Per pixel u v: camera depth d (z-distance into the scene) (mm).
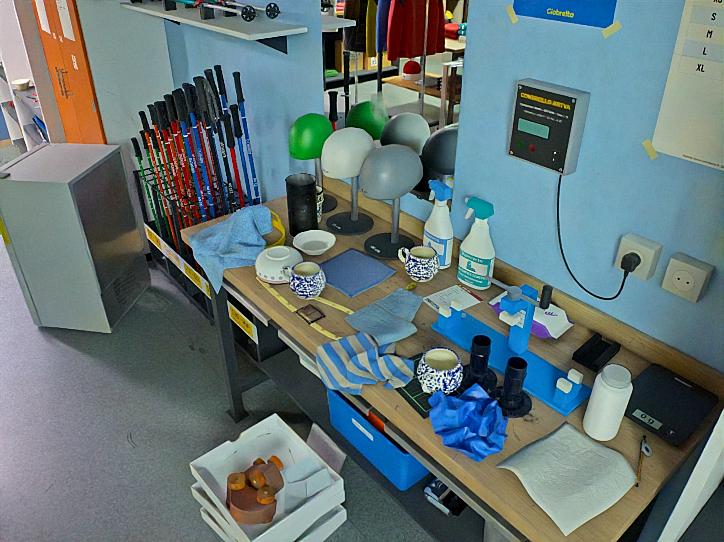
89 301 2816
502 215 1648
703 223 1207
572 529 1015
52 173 2562
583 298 1524
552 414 1258
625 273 1323
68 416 2441
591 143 1352
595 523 1026
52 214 2569
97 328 2907
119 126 3081
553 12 1309
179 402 2520
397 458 1825
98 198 2713
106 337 2906
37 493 2103
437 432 1214
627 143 1281
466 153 1675
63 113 3611
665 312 1348
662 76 1169
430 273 1681
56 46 3199
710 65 1089
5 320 3024
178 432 2372
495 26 1446
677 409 1240
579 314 1525
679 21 1105
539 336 1473
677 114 1171
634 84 1222
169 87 3172
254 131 2636
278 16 2175
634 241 1309
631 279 1391
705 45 1083
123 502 2079
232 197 2448
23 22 3396
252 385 2425
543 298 1225
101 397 2542
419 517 1814
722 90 1087
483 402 1277
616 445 1180
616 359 1412
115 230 2885
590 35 1260
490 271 1642
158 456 2264
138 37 2951
